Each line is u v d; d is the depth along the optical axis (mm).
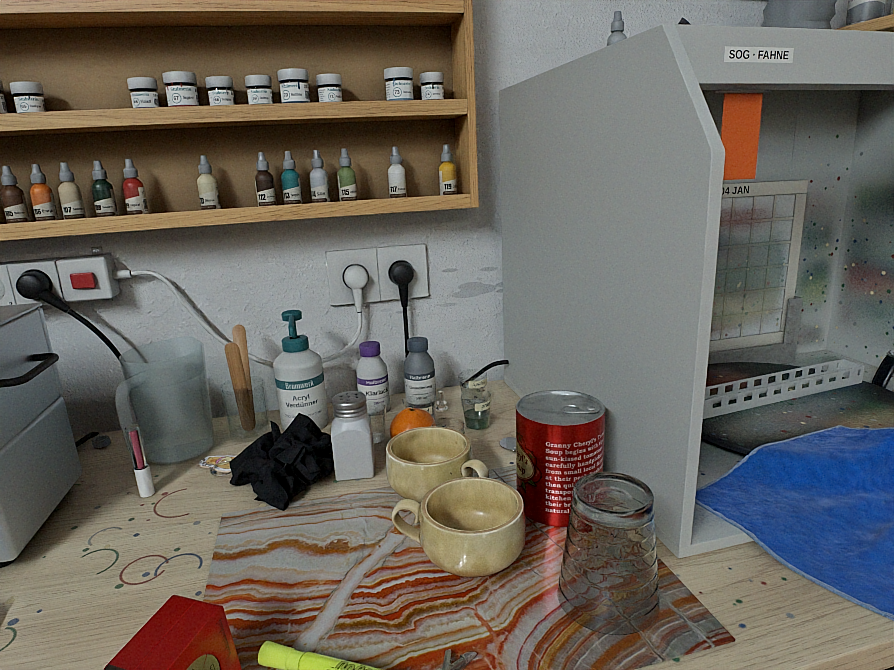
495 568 472
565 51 876
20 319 577
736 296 883
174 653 341
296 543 553
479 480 542
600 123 558
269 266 855
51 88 724
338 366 922
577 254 638
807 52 485
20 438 555
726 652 409
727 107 496
